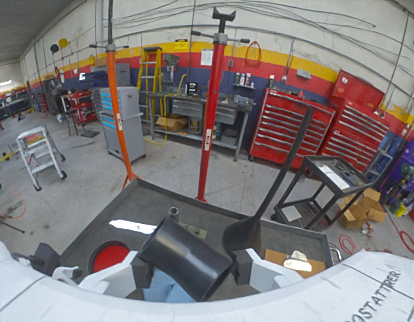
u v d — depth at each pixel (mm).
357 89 1444
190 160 2214
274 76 1968
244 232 323
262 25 1554
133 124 1679
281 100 1673
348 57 1295
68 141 2296
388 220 1375
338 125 1542
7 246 529
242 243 326
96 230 344
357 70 1350
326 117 1552
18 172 1292
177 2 1601
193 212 467
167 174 1874
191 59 2201
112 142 1843
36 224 855
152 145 2475
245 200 1649
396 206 1436
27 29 1658
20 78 4112
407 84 949
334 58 1430
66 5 1647
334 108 1590
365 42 1040
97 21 1922
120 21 1955
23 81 4404
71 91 2824
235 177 1994
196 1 1543
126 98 1430
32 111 4615
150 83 2686
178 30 1926
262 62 1904
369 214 1361
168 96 2026
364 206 1502
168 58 1895
